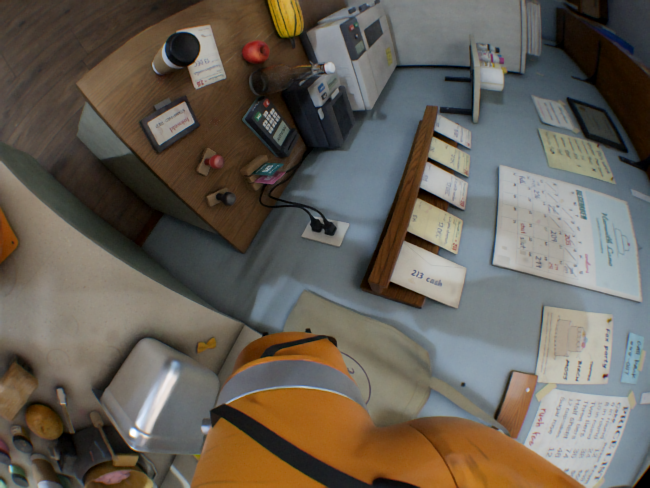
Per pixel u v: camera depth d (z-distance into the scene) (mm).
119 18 594
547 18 740
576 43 560
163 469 328
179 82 393
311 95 599
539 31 524
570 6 497
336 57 649
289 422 63
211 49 422
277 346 111
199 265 733
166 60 293
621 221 286
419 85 892
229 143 542
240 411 66
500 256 414
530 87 662
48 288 184
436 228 486
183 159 452
